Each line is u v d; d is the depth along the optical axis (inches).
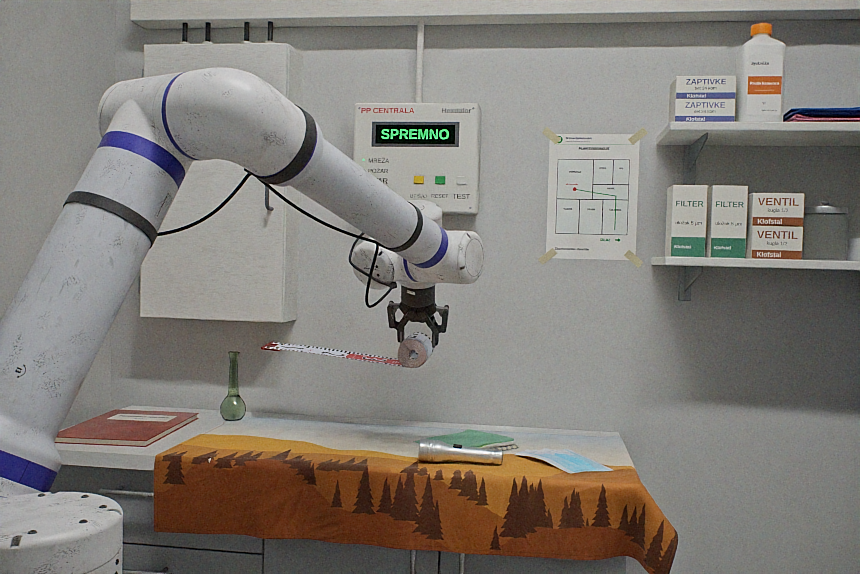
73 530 29.10
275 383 79.50
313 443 66.99
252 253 74.48
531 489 57.48
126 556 63.47
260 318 74.55
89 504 32.09
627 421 74.83
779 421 72.93
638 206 74.12
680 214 65.49
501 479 57.87
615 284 74.61
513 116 75.47
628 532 57.24
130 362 81.58
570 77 74.63
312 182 45.43
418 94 75.17
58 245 38.67
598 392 75.12
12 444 34.70
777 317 72.69
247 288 74.64
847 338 71.91
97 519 30.32
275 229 74.10
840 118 64.12
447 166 73.72
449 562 59.88
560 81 74.77
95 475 63.60
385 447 66.27
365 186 48.49
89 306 38.32
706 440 73.88
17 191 66.51
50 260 38.34
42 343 36.80
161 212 41.96
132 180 40.47
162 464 61.37
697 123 64.67
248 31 76.90
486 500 57.91
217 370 80.31
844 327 71.92
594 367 75.10
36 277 38.06
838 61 71.33
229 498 60.63
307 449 64.85
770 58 64.19
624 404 74.82
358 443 67.43
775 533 73.27
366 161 74.76
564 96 74.76
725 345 73.40
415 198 74.22
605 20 73.29
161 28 79.87
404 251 54.56
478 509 57.95
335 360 78.58
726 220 65.01
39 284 37.80
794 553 73.09
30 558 28.05
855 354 71.85
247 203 74.40
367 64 77.27
